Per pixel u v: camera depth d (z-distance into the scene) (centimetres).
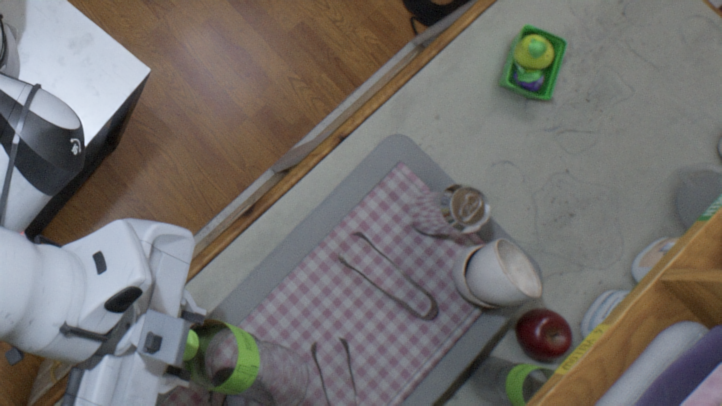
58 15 133.2
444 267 113.3
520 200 124.7
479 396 116.7
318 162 125.8
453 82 129.8
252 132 218.0
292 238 114.2
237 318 111.1
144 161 215.2
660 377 69.3
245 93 221.0
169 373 73.5
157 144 216.6
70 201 211.9
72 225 210.2
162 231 70.6
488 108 128.7
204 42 224.9
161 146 216.4
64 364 147.9
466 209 103.3
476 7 134.2
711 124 128.7
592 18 133.4
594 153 127.0
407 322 111.1
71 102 129.1
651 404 68.3
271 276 112.7
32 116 62.9
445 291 112.4
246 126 218.4
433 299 111.1
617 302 115.3
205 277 120.6
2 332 59.1
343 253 113.6
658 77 130.7
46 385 140.5
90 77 130.3
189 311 74.8
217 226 198.7
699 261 77.7
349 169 125.6
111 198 212.3
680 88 130.3
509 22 132.9
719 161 127.0
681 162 126.9
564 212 124.3
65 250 65.9
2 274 58.0
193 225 210.8
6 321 58.6
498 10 133.4
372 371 109.3
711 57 131.8
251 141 217.3
